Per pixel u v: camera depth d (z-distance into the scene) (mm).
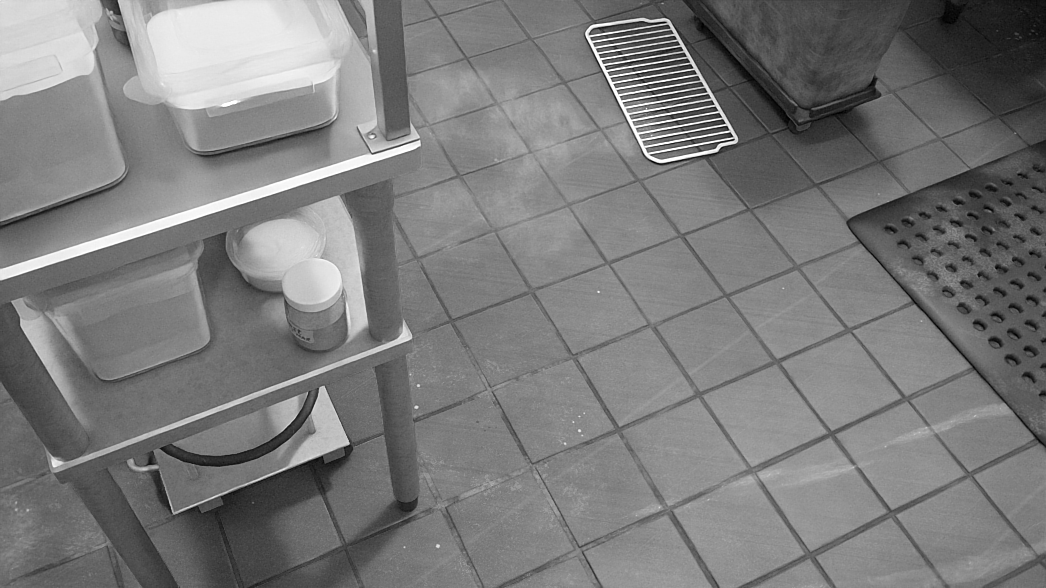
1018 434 1715
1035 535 1605
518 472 1646
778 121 2159
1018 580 1560
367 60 1026
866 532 1600
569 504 1613
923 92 2229
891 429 1714
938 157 2109
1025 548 1593
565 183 2031
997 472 1671
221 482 1516
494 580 1534
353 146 952
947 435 1710
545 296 1859
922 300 1873
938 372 1786
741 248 1943
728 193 2029
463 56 2255
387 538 1569
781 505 1623
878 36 1954
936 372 1786
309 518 1584
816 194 2035
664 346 1804
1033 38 2354
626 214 1987
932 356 1806
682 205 2006
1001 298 1873
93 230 881
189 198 907
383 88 901
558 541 1575
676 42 2305
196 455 1465
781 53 2039
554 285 1875
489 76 2216
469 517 1595
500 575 1539
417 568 1542
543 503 1613
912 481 1656
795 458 1675
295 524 1578
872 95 2087
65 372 1180
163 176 922
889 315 1859
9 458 1631
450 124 2124
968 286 1905
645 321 1833
